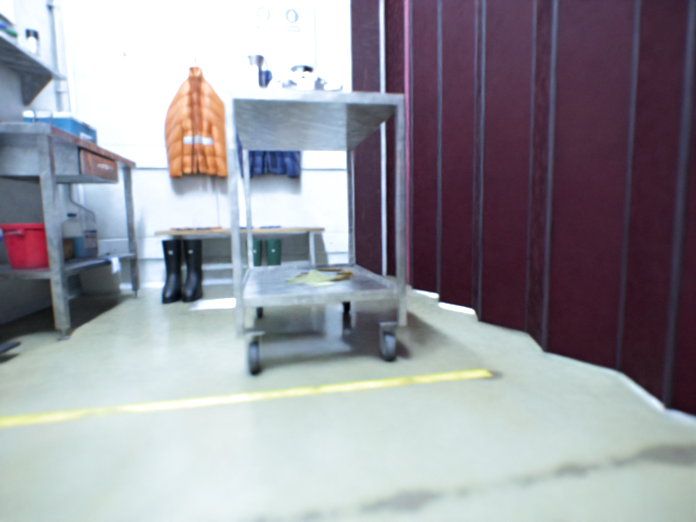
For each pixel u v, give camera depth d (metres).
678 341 0.929
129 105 2.955
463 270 2.077
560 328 1.331
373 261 3.439
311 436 0.894
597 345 1.236
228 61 3.059
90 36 2.862
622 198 1.148
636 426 0.908
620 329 1.172
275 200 3.231
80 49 2.858
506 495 0.691
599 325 1.226
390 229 3.358
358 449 0.839
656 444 0.835
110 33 2.885
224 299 2.526
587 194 1.227
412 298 2.433
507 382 1.165
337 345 1.544
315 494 0.704
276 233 3.259
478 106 1.842
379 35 3.258
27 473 0.780
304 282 1.575
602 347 1.224
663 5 0.969
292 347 1.531
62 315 1.675
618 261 1.169
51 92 2.613
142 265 3.083
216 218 3.155
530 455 0.806
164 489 0.725
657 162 0.995
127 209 2.558
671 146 0.939
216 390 1.150
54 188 1.638
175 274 2.572
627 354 1.141
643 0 1.057
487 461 0.789
